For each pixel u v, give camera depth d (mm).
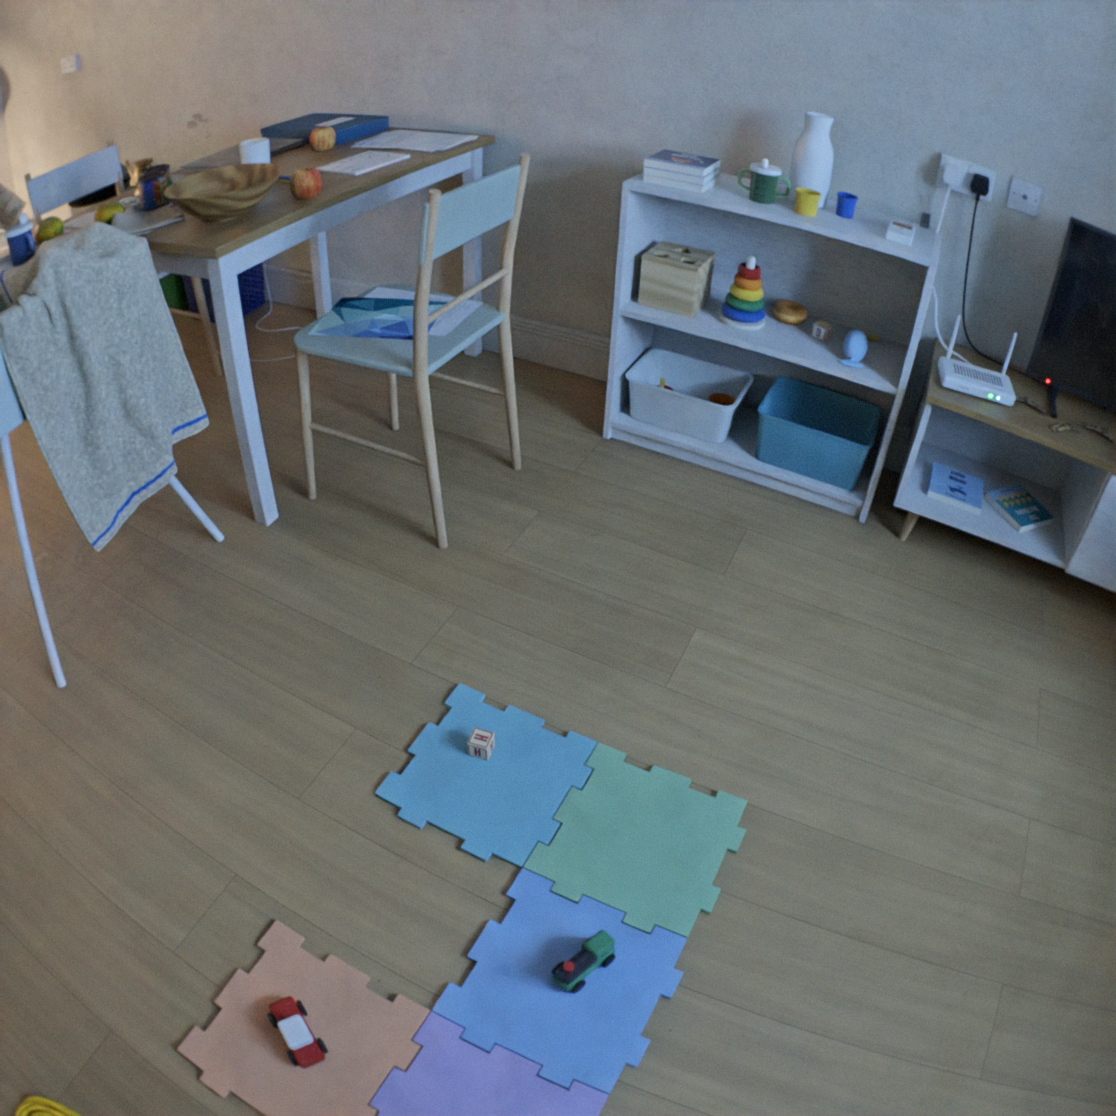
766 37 1701
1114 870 1266
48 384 1327
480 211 1559
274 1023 1025
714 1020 1106
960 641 1749
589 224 2259
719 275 2146
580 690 1613
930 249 1642
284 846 1303
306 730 1497
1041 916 1210
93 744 1413
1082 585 1918
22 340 1231
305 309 2915
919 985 1133
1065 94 1423
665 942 1203
